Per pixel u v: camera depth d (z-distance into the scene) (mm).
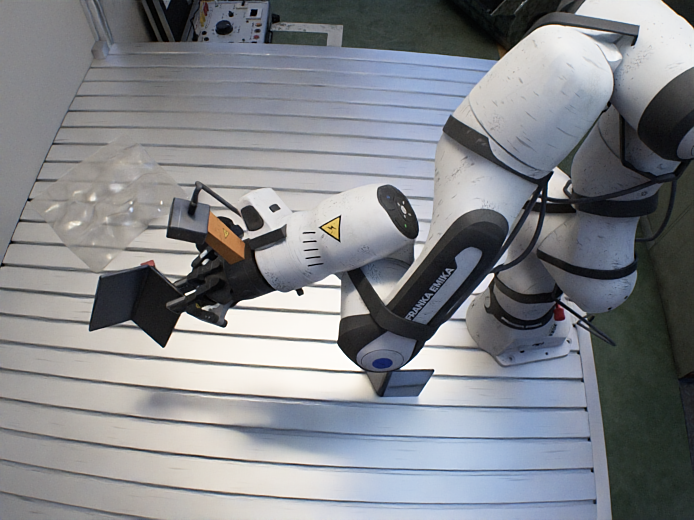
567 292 692
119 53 1391
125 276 683
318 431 898
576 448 890
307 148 1222
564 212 677
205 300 675
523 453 886
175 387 925
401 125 1272
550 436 902
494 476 865
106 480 843
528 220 716
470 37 2620
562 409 940
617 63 410
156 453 874
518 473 879
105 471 840
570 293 686
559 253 679
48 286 1015
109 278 663
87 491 820
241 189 1169
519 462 877
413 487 853
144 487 843
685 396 1674
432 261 494
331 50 1411
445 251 484
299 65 1373
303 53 1400
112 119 1255
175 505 821
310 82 1339
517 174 455
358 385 942
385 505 848
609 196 563
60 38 1181
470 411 924
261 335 985
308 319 1004
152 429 884
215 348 967
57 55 1180
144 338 970
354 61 1390
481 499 844
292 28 2591
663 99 380
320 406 920
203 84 1325
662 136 394
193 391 932
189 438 880
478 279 555
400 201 574
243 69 1359
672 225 1817
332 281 1048
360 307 579
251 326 992
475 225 467
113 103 1284
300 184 1167
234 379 938
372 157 1215
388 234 549
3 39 951
